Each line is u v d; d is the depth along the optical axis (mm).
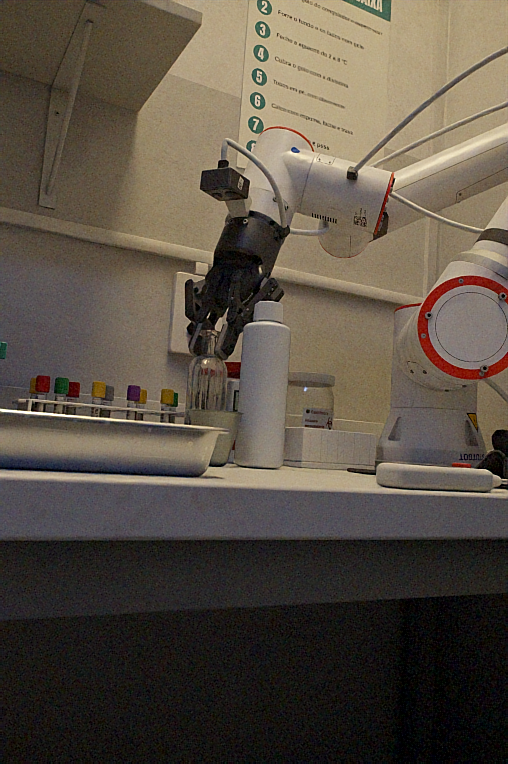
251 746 1030
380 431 1160
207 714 1000
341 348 1159
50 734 894
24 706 881
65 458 349
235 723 1020
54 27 813
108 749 928
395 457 856
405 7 1283
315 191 816
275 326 658
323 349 1142
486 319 720
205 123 1063
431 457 831
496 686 1053
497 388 838
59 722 900
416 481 418
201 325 769
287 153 822
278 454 652
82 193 962
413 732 1110
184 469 383
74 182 958
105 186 979
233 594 386
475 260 744
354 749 1118
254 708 1037
